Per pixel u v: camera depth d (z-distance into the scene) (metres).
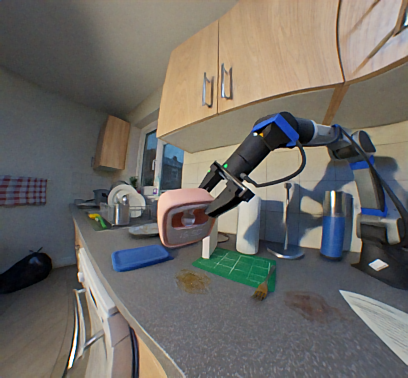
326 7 0.255
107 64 0.937
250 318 0.181
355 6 0.228
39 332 0.627
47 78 0.962
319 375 0.103
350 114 0.332
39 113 1.040
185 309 0.202
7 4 0.653
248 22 0.393
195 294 0.244
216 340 0.141
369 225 0.268
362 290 0.200
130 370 0.230
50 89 1.076
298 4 0.292
